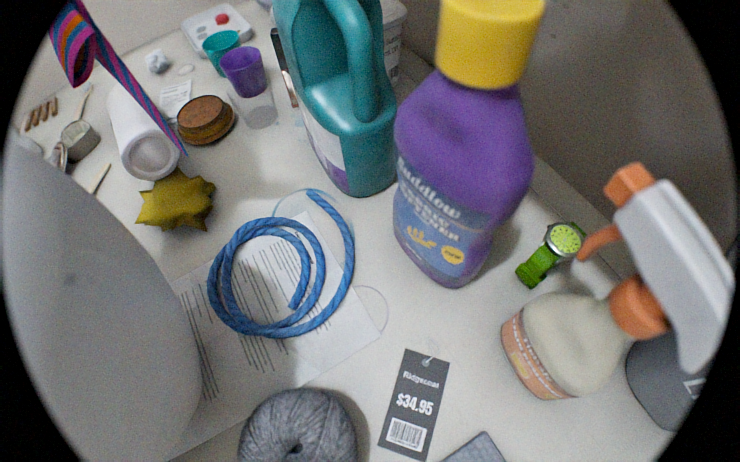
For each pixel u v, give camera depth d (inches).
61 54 7.83
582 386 8.22
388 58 18.24
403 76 20.91
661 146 12.03
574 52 13.59
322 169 17.30
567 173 17.42
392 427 11.08
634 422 10.34
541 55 15.22
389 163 14.80
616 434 10.24
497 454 10.18
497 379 11.67
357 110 11.90
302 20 10.30
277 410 9.40
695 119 10.19
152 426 6.28
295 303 13.25
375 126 12.47
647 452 9.67
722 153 9.62
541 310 9.18
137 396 5.70
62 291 4.45
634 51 11.19
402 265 14.23
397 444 10.79
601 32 12.00
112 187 17.74
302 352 12.59
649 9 9.72
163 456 7.71
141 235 15.89
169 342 7.18
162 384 6.64
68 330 4.37
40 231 4.42
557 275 13.53
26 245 4.07
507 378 11.65
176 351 7.52
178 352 7.64
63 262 4.64
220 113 18.28
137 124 14.62
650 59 10.76
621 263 13.56
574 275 13.47
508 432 10.72
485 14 5.19
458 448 10.61
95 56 8.98
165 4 25.13
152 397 6.22
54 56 22.34
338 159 13.87
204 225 15.50
